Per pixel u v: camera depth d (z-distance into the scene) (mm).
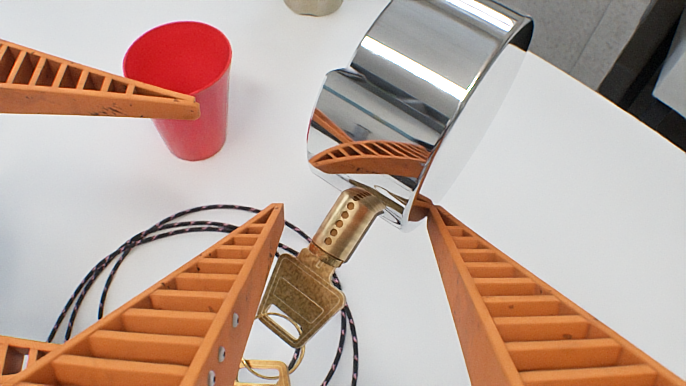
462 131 130
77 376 76
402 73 117
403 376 327
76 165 391
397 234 380
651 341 347
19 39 461
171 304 102
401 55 117
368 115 122
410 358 334
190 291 103
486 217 392
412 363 332
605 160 430
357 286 357
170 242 364
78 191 380
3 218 363
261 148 410
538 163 422
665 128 1381
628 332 350
